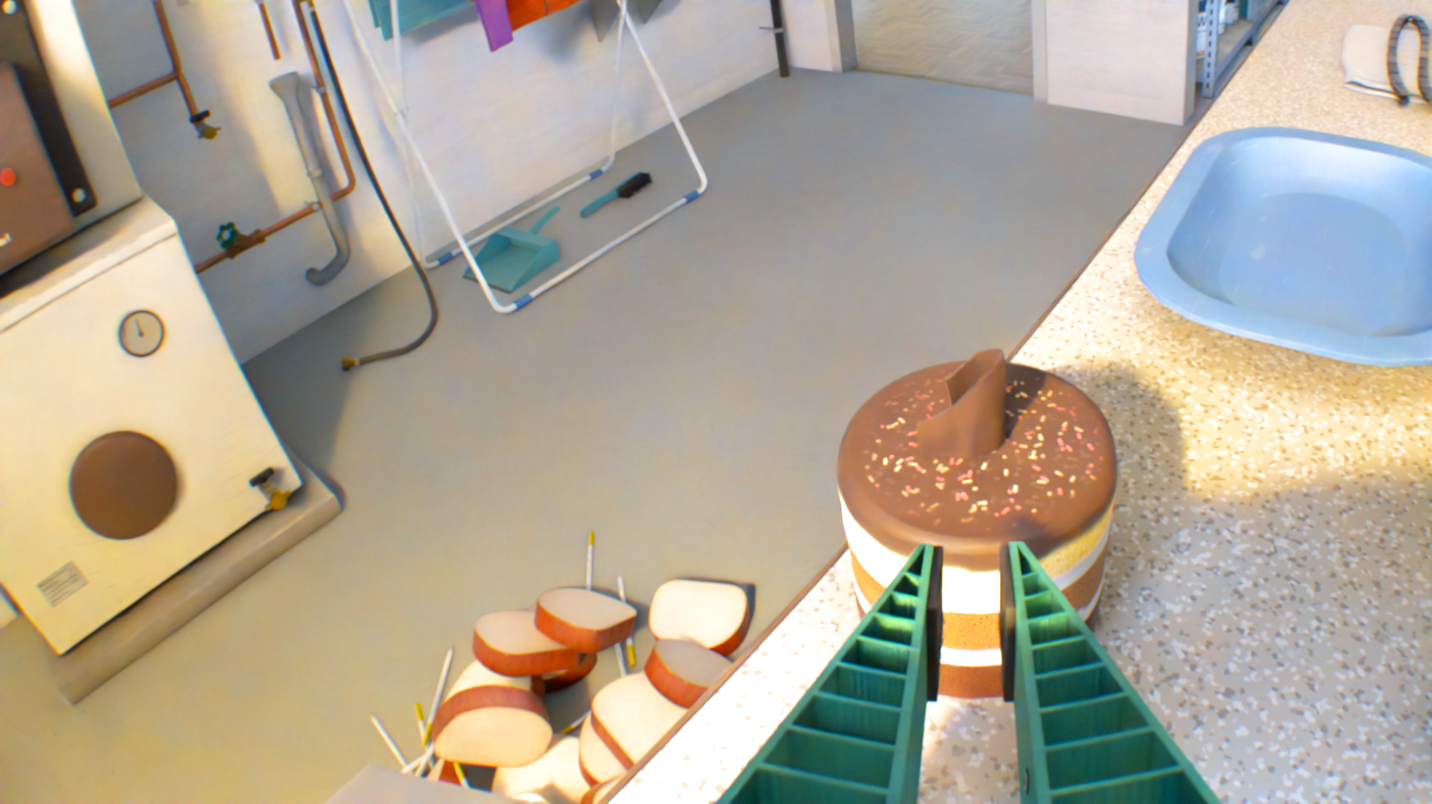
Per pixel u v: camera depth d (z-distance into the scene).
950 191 2.570
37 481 1.131
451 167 2.596
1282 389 0.369
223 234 1.946
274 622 1.362
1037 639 0.141
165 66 1.827
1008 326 1.964
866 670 0.126
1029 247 2.249
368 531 1.567
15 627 1.296
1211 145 0.528
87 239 1.275
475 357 2.074
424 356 2.098
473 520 1.583
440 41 2.470
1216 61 2.938
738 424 1.773
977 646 0.246
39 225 1.075
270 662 1.282
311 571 1.475
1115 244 0.493
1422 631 0.250
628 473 1.672
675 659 1.156
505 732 1.045
